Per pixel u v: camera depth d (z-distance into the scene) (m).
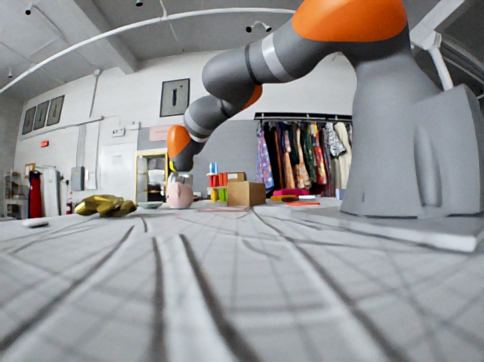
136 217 0.403
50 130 3.741
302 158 3.043
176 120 3.683
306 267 0.114
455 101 0.120
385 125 0.203
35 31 1.794
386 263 0.096
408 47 0.222
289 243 0.176
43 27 1.821
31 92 3.572
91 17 1.950
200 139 0.758
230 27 3.088
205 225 0.302
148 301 0.076
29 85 3.239
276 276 0.105
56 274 0.083
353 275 0.091
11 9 0.994
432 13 1.536
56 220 0.292
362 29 0.215
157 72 3.768
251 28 2.921
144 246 0.172
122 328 0.053
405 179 0.171
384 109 0.204
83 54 3.029
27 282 0.062
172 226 0.293
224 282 0.100
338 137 3.234
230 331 0.058
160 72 3.765
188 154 0.830
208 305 0.076
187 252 0.158
